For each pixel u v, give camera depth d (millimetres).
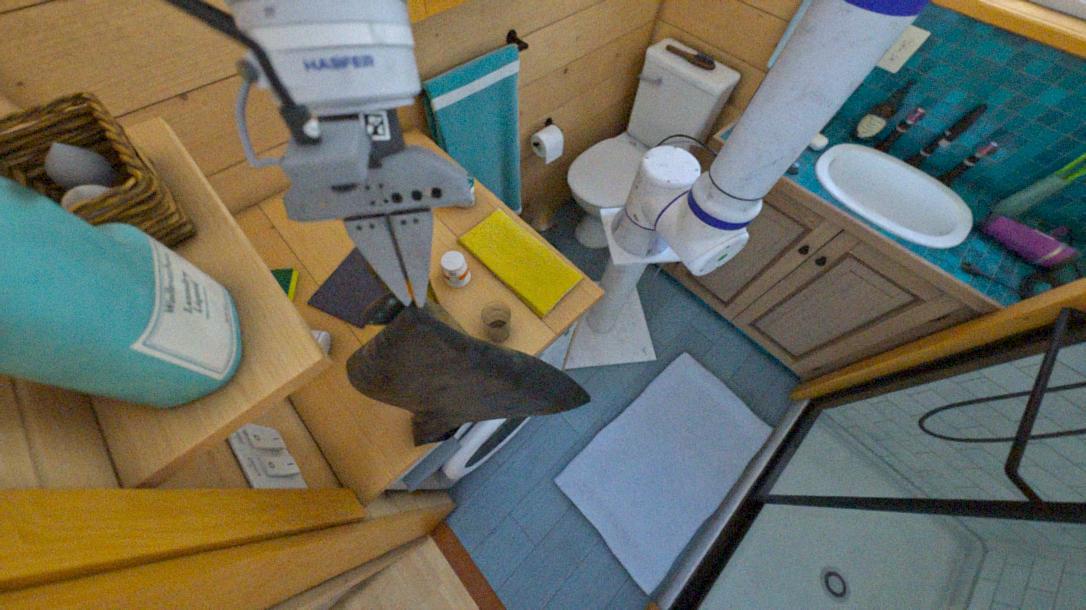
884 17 461
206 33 671
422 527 1092
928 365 1090
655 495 1426
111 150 427
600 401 1609
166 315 263
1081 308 795
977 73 1030
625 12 1426
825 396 1461
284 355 339
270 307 363
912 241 1043
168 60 661
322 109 214
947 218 1126
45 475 247
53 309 200
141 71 647
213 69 711
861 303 1223
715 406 1604
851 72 520
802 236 1238
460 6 963
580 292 839
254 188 909
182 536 284
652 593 1287
